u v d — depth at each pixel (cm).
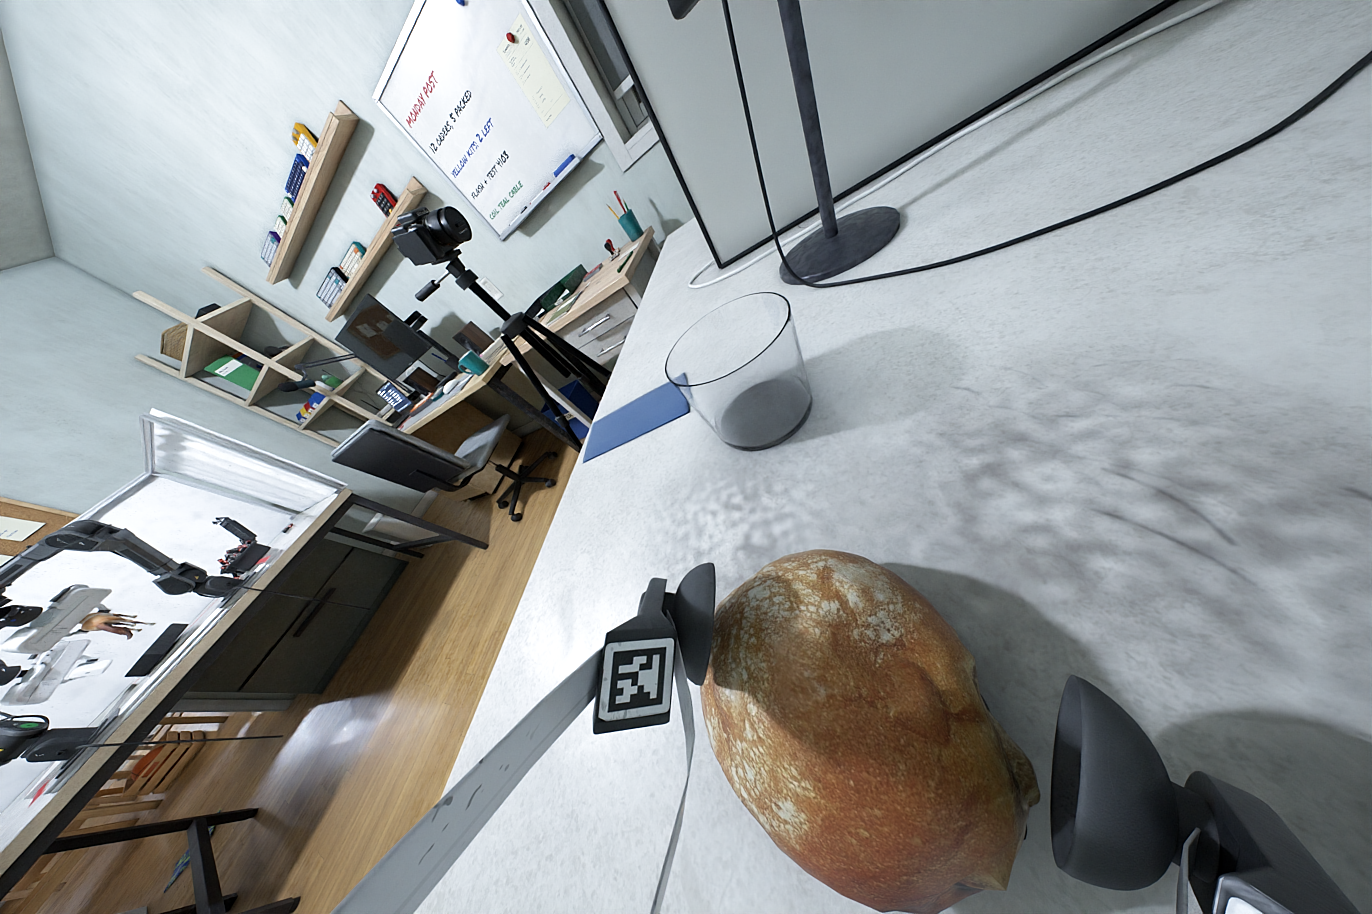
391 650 181.6
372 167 133.0
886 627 9.4
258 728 215.8
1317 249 12.9
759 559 17.8
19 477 159.7
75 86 121.2
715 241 46.0
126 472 183.7
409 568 241.0
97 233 168.2
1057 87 29.6
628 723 7.3
